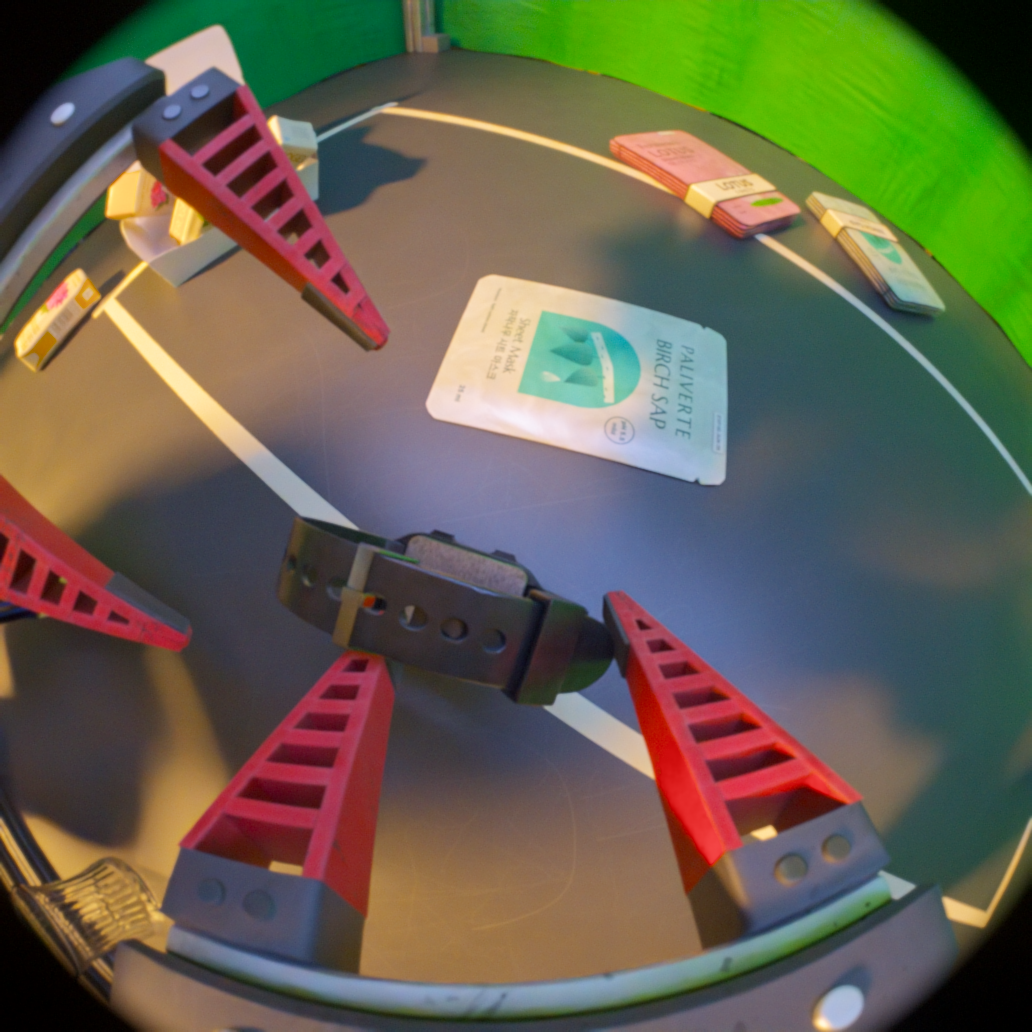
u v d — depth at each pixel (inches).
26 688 6.55
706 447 9.23
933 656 7.85
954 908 4.92
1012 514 9.40
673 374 9.76
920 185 11.88
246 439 9.00
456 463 8.96
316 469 8.83
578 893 6.37
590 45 16.41
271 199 2.78
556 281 10.74
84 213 2.11
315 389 9.45
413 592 3.10
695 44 13.15
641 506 8.82
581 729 7.43
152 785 6.41
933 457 9.77
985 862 5.33
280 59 14.11
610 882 6.45
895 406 10.24
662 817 6.89
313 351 9.81
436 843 6.65
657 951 5.83
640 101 16.45
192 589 7.89
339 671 3.24
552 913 6.21
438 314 10.23
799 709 7.55
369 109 15.15
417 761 7.15
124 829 5.88
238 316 10.24
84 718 6.64
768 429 9.58
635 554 8.50
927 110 7.77
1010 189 7.11
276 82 15.42
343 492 8.69
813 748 7.26
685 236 11.84
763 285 11.34
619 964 5.75
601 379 9.59
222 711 7.16
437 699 7.53
